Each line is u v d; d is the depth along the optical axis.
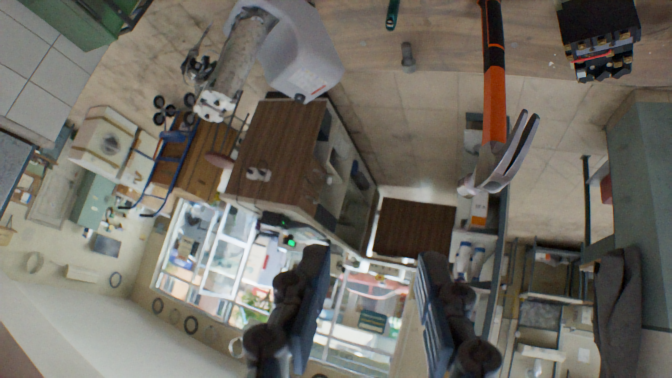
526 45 0.485
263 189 2.146
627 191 1.323
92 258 6.284
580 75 0.410
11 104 1.086
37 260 5.119
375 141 2.873
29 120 1.162
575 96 1.534
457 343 0.096
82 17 1.043
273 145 2.267
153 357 4.267
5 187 1.194
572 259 3.965
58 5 0.987
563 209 2.986
